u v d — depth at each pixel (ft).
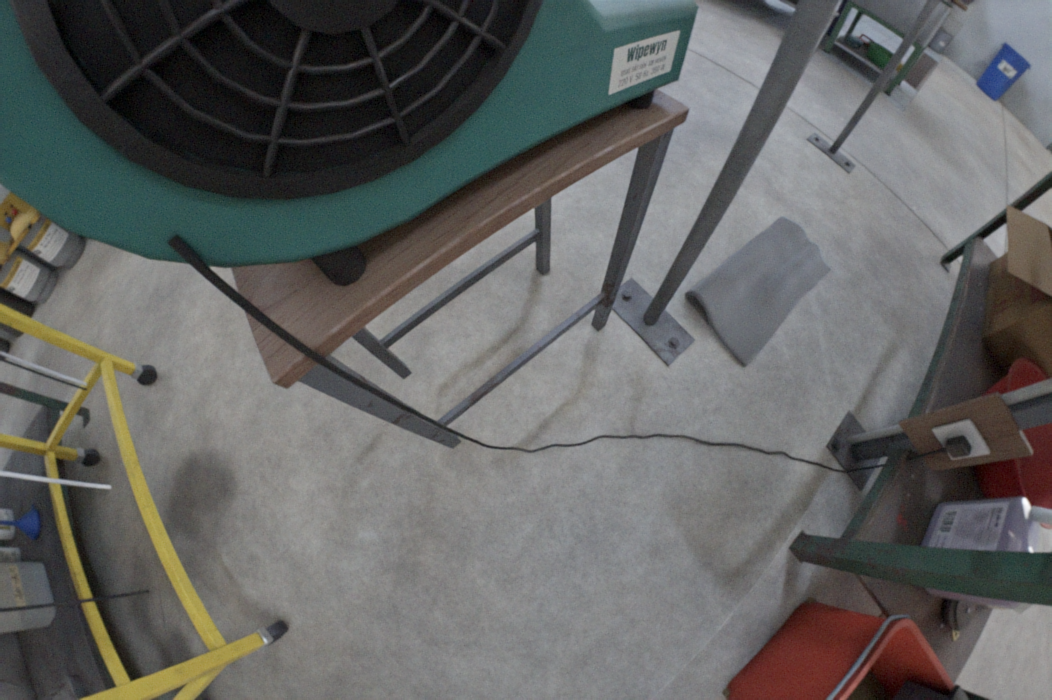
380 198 0.638
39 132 0.165
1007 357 1.681
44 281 3.308
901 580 1.120
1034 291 1.386
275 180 0.441
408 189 0.667
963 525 1.206
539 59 0.594
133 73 0.205
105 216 0.291
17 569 1.233
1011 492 1.174
